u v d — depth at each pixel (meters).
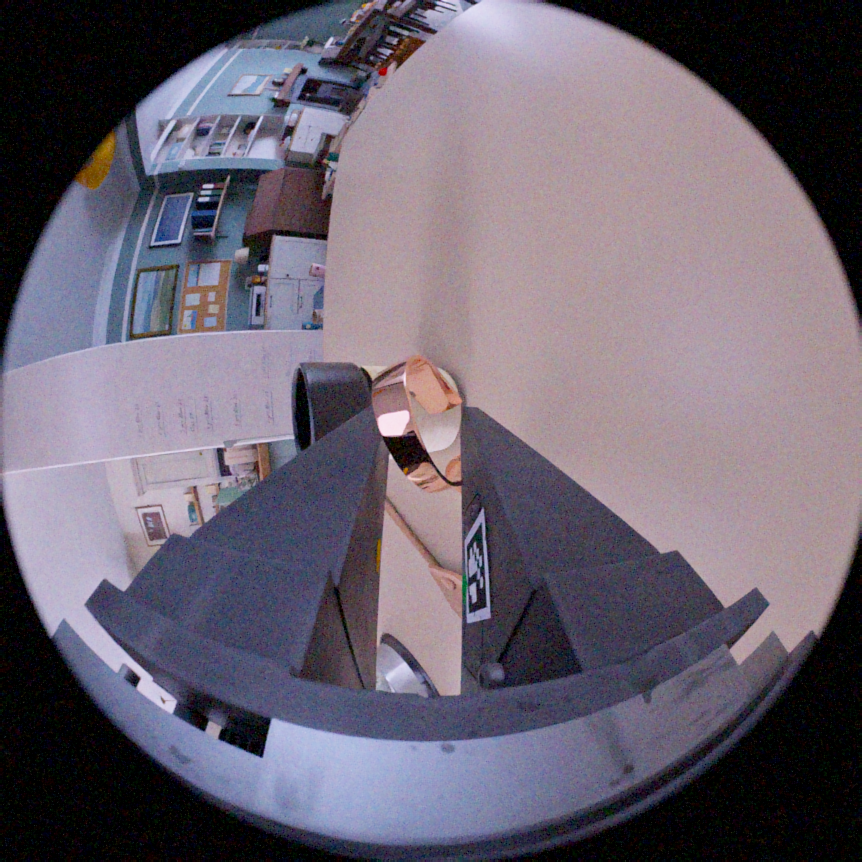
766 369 0.071
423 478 0.076
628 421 0.139
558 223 0.152
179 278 2.113
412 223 0.282
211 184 1.839
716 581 0.091
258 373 0.634
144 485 1.776
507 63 0.121
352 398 0.184
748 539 0.079
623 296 0.130
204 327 2.420
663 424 0.123
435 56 0.187
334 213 0.513
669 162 0.078
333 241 0.513
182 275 2.127
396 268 0.317
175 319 2.194
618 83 0.067
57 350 0.833
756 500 0.078
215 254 2.311
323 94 2.071
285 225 2.356
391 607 0.438
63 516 0.835
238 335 0.593
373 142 0.353
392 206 0.314
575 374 0.164
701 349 0.100
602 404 0.152
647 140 0.081
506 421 0.213
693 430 0.109
